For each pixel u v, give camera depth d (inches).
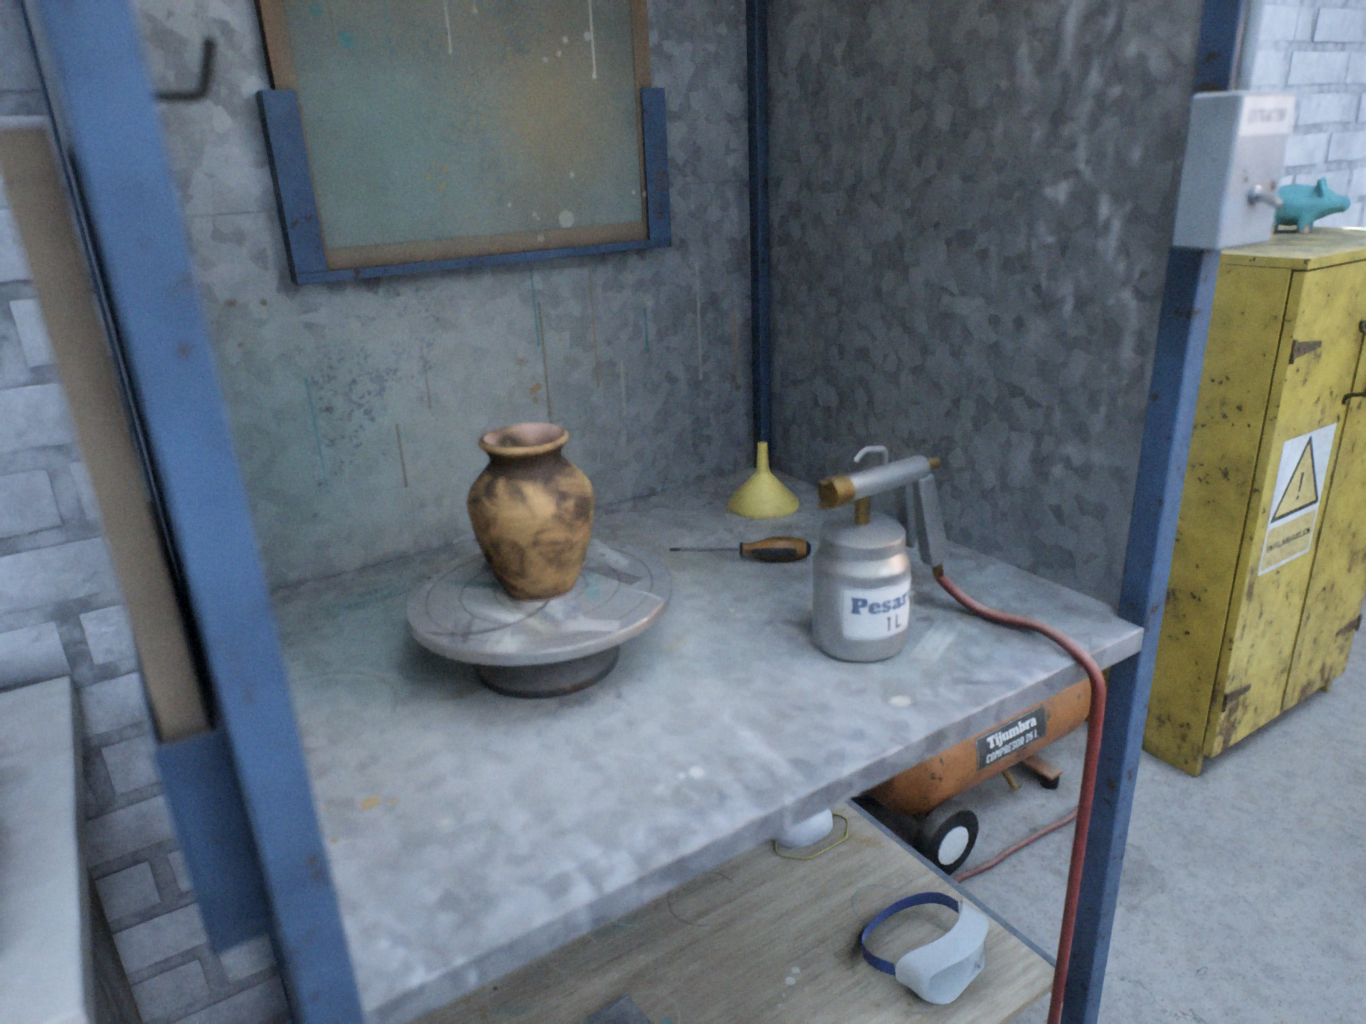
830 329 54.62
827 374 55.78
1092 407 41.15
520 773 32.88
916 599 44.09
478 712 36.62
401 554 51.23
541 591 37.13
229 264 42.68
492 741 34.76
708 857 29.46
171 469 17.89
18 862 31.95
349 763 33.84
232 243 42.51
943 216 45.69
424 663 40.37
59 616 43.70
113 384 19.33
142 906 49.64
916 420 50.43
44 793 35.48
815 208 53.32
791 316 57.39
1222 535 72.41
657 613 36.66
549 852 29.08
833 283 53.49
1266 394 67.24
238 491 18.66
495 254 48.21
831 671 38.38
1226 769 80.18
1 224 38.36
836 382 55.26
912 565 47.64
